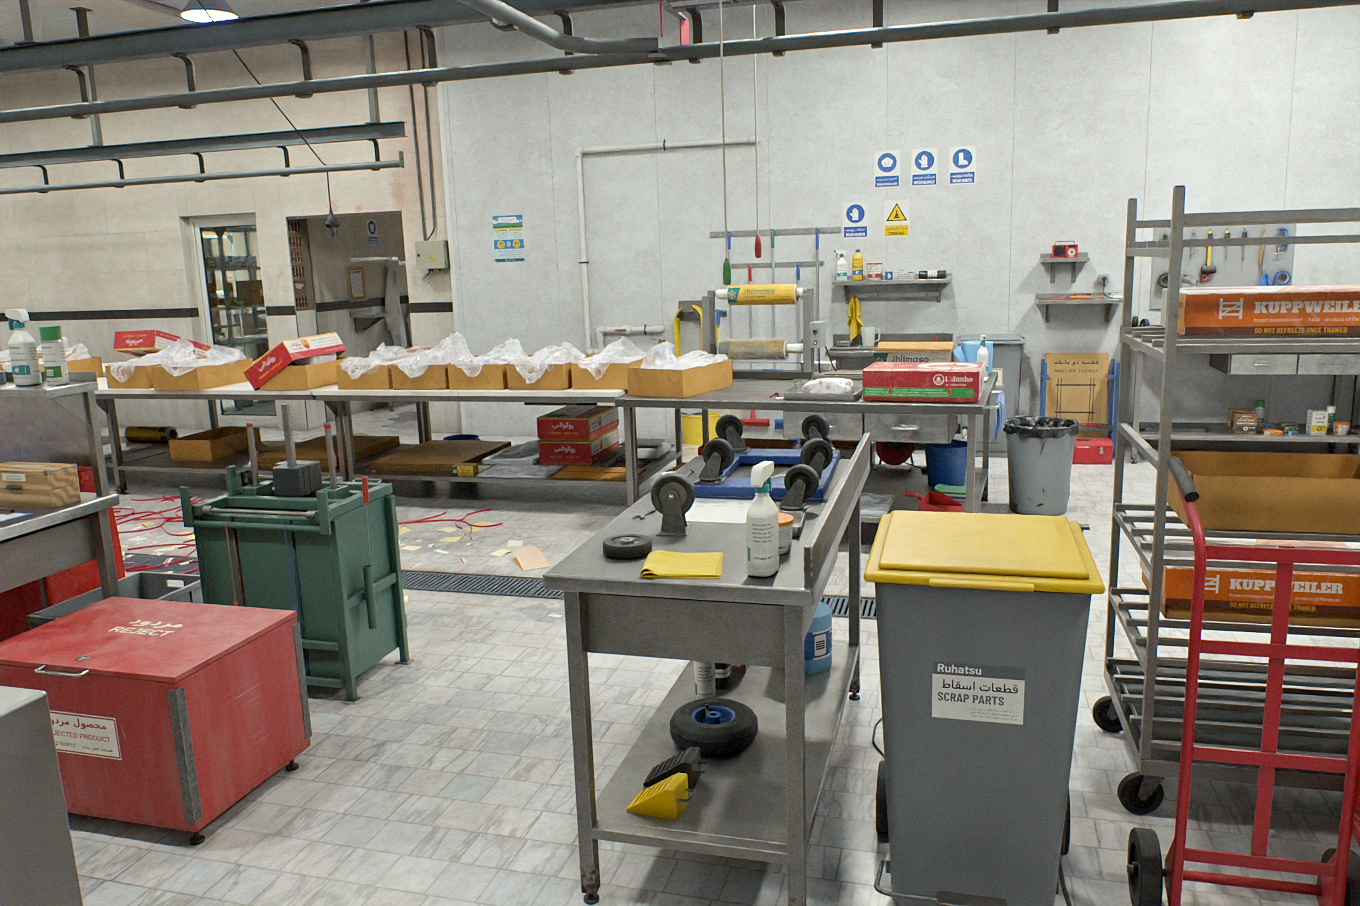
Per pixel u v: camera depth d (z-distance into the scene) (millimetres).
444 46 8991
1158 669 3361
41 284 10844
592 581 2344
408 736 3511
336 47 9381
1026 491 6094
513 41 8813
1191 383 7881
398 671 4080
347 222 11128
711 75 8414
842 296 8469
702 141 8470
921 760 2321
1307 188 7409
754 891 2591
